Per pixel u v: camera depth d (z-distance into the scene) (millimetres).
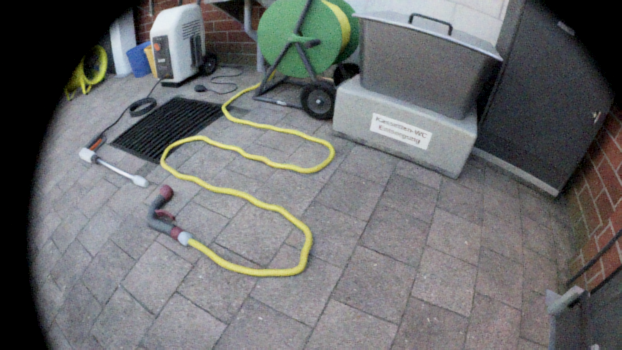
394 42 672
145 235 653
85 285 526
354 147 969
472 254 736
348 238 723
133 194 738
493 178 978
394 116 843
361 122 908
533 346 572
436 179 915
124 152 869
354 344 558
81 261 563
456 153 845
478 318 617
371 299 626
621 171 577
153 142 916
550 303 649
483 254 740
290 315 583
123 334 481
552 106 690
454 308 629
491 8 751
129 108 1042
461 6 811
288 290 618
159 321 522
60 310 457
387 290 644
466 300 645
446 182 914
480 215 837
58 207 662
